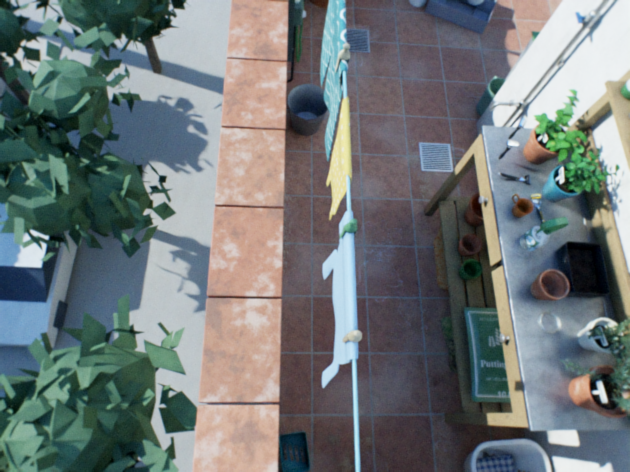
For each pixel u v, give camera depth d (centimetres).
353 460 220.5
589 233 181.4
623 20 173.0
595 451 181.4
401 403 232.0
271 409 124.9
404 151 286.6
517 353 162.3
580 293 163.8
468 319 223.6
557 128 177.4
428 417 230.8
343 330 81.1
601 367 147.8
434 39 322.5
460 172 222.5
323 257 256.3
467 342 224.3
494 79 286.0
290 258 254.3
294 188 270.1
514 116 246.3
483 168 195.3
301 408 226.8
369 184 275.8
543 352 162.2
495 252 182.5
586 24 187.2
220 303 134.0
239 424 122.8
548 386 158.0
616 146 174.8
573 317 168.0
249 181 149.2
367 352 239.6
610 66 179.1
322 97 274.0
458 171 222.5
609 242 173.1
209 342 129.8
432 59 315.7
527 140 194.9
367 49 313.0
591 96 189.6
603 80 182.8
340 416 227.1
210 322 131.8
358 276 254.2
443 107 301.8
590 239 180.4
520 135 195.5
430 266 260.4
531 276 172.3
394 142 288.3
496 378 211.9
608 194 178.3
